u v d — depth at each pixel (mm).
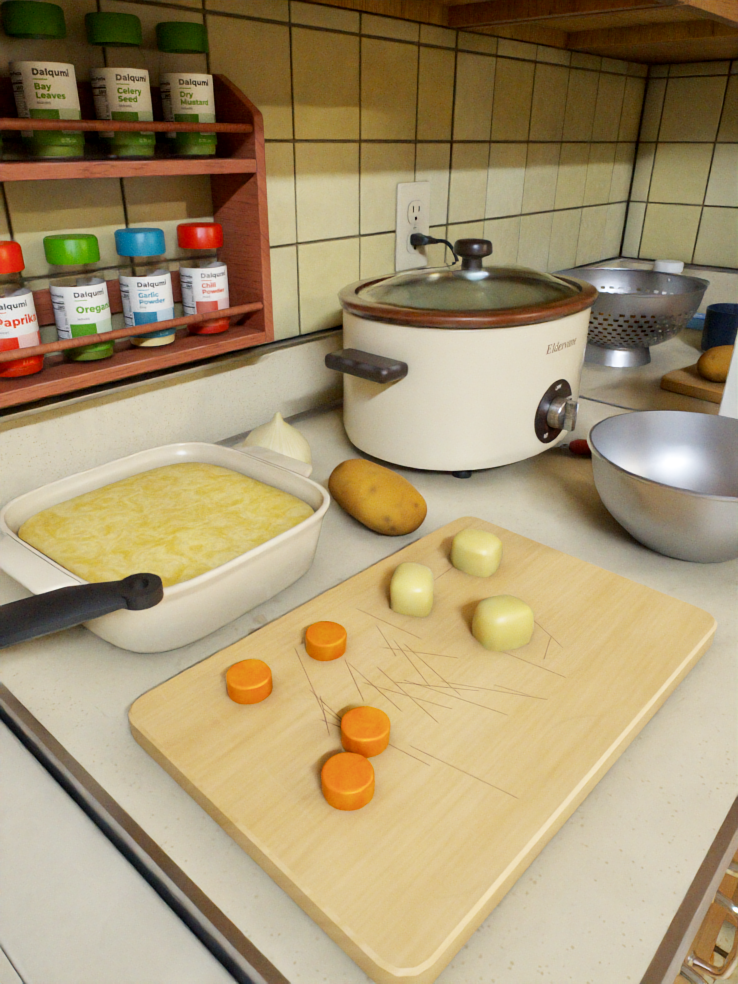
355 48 825
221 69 707
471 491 736
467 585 549
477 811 364
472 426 720
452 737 409
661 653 477
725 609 553
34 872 364
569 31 1131
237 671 439
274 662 467
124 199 675
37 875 363
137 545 537
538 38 1086
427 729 415
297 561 558
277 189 802
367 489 635
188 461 682
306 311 890
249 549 532
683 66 1332
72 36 598
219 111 692
